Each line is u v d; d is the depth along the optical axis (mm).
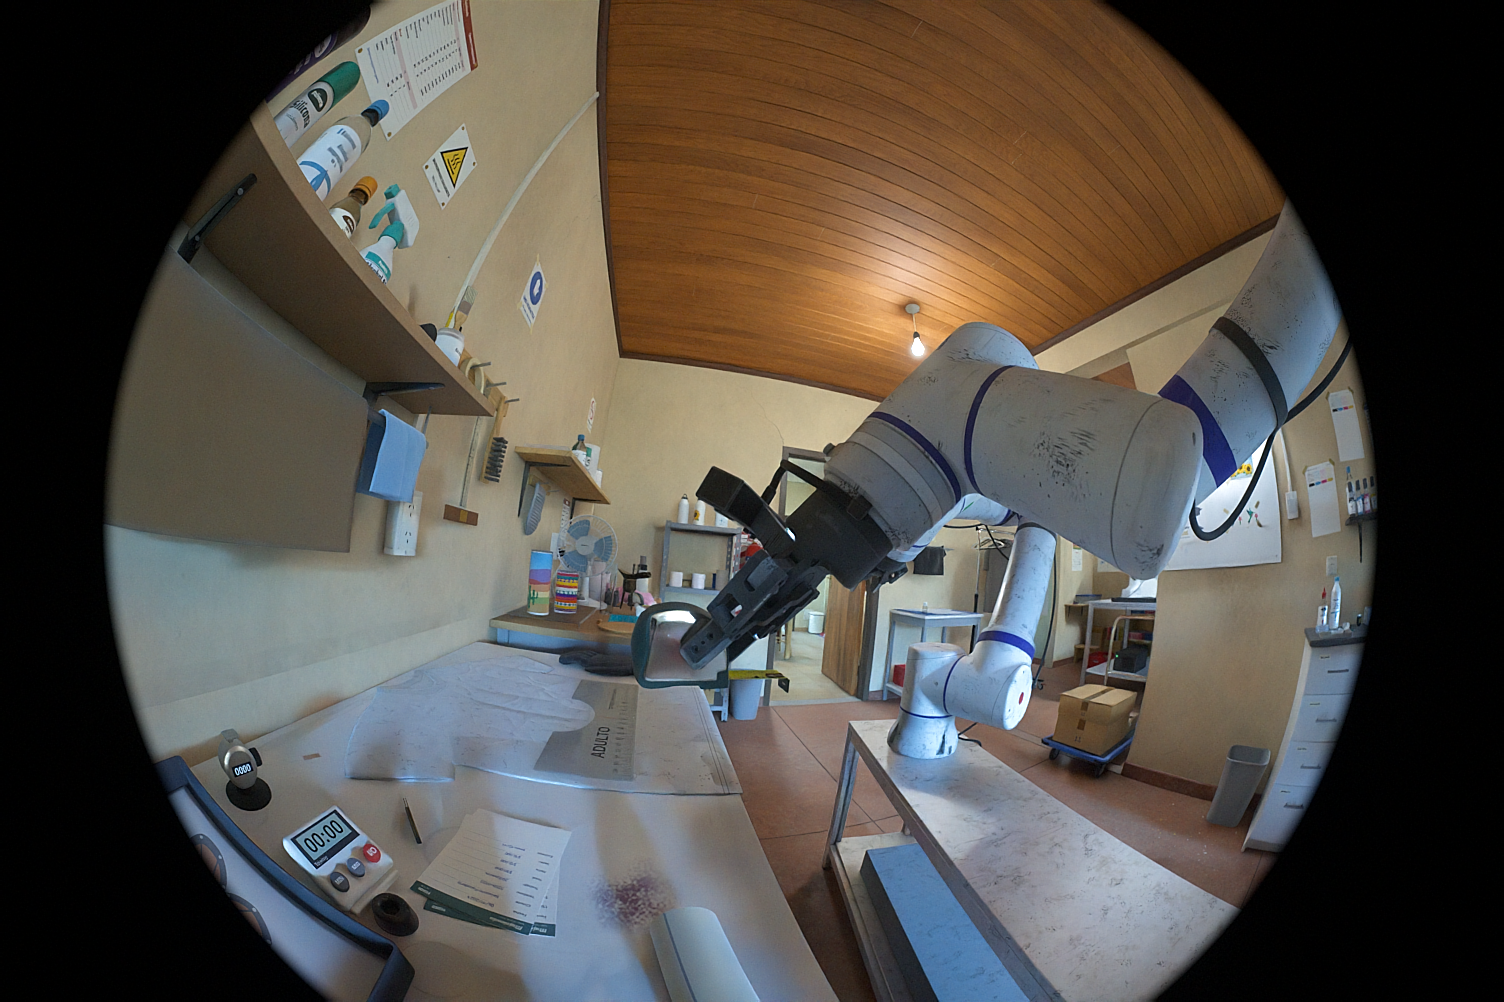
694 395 2963
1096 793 1017
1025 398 178
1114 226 843
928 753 784
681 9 412
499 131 431
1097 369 1651
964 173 981
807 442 3118
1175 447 94
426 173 315
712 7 411
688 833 312
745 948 160
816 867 992
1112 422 126
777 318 2336
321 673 307
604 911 181
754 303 2195
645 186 1288
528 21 208
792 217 1464
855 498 251
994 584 3102
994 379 204
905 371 2787
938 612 2800
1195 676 833
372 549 466
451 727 406
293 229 89
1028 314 1745
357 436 322
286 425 193
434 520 680
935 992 258
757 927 184
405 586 572
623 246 1694
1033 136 648
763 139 1026
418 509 575
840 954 561
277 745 157
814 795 1522
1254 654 502
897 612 2992
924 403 249
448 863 170
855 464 261
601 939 150
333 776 186
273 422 173
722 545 2887
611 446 2790
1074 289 1382
